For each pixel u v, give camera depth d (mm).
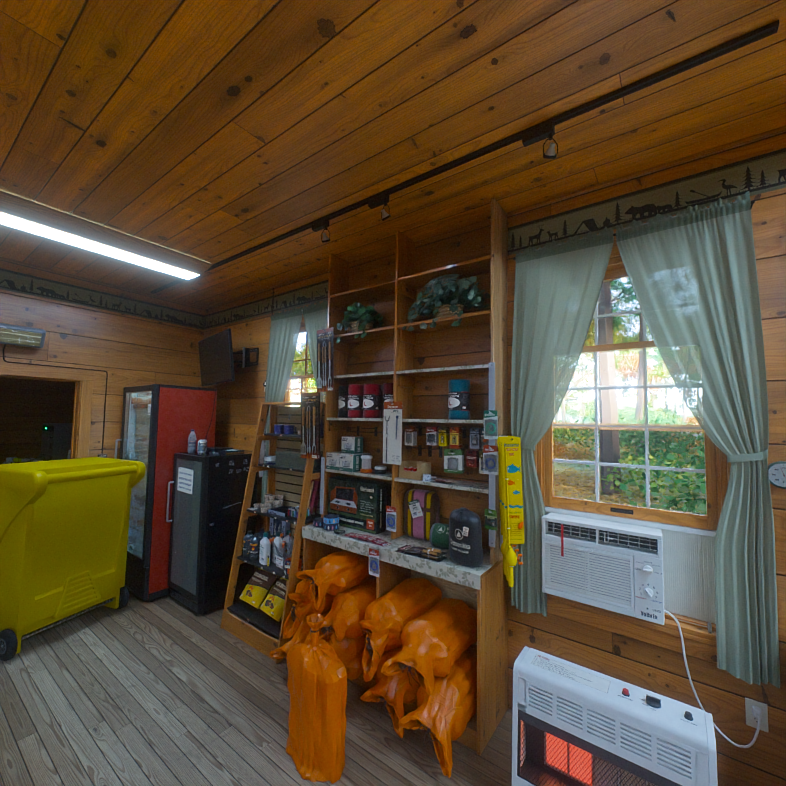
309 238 2859
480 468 2315
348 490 2844
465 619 2278
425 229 2692
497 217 2322
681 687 1811
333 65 1454
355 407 2884
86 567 3074
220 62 1450
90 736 2026
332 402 3077
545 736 1666
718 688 1734
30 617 2715
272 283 3834
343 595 2458
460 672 2049
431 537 2403
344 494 2865
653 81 1475
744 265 1700
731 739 1699
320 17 1281
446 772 1750
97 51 1415
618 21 1276
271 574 3163
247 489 3290
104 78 1528
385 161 1990
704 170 1878
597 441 2114
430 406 2710
